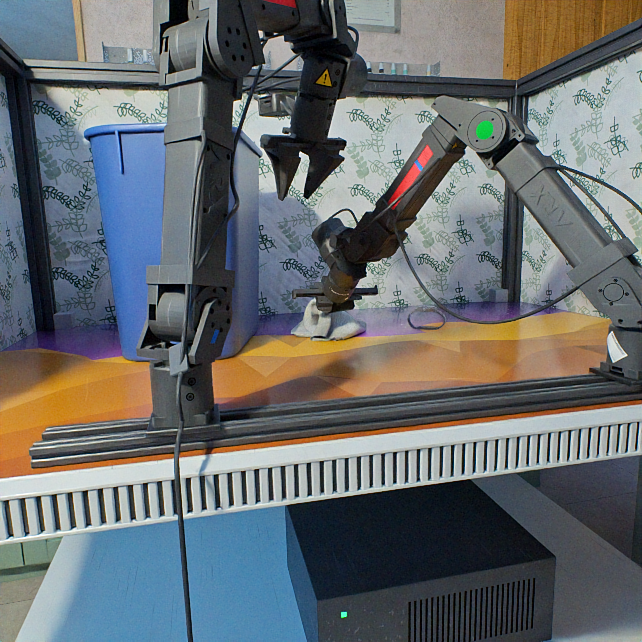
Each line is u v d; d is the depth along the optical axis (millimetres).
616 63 1100
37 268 1201
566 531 1247
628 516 1715
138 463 485
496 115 667
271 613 1003
